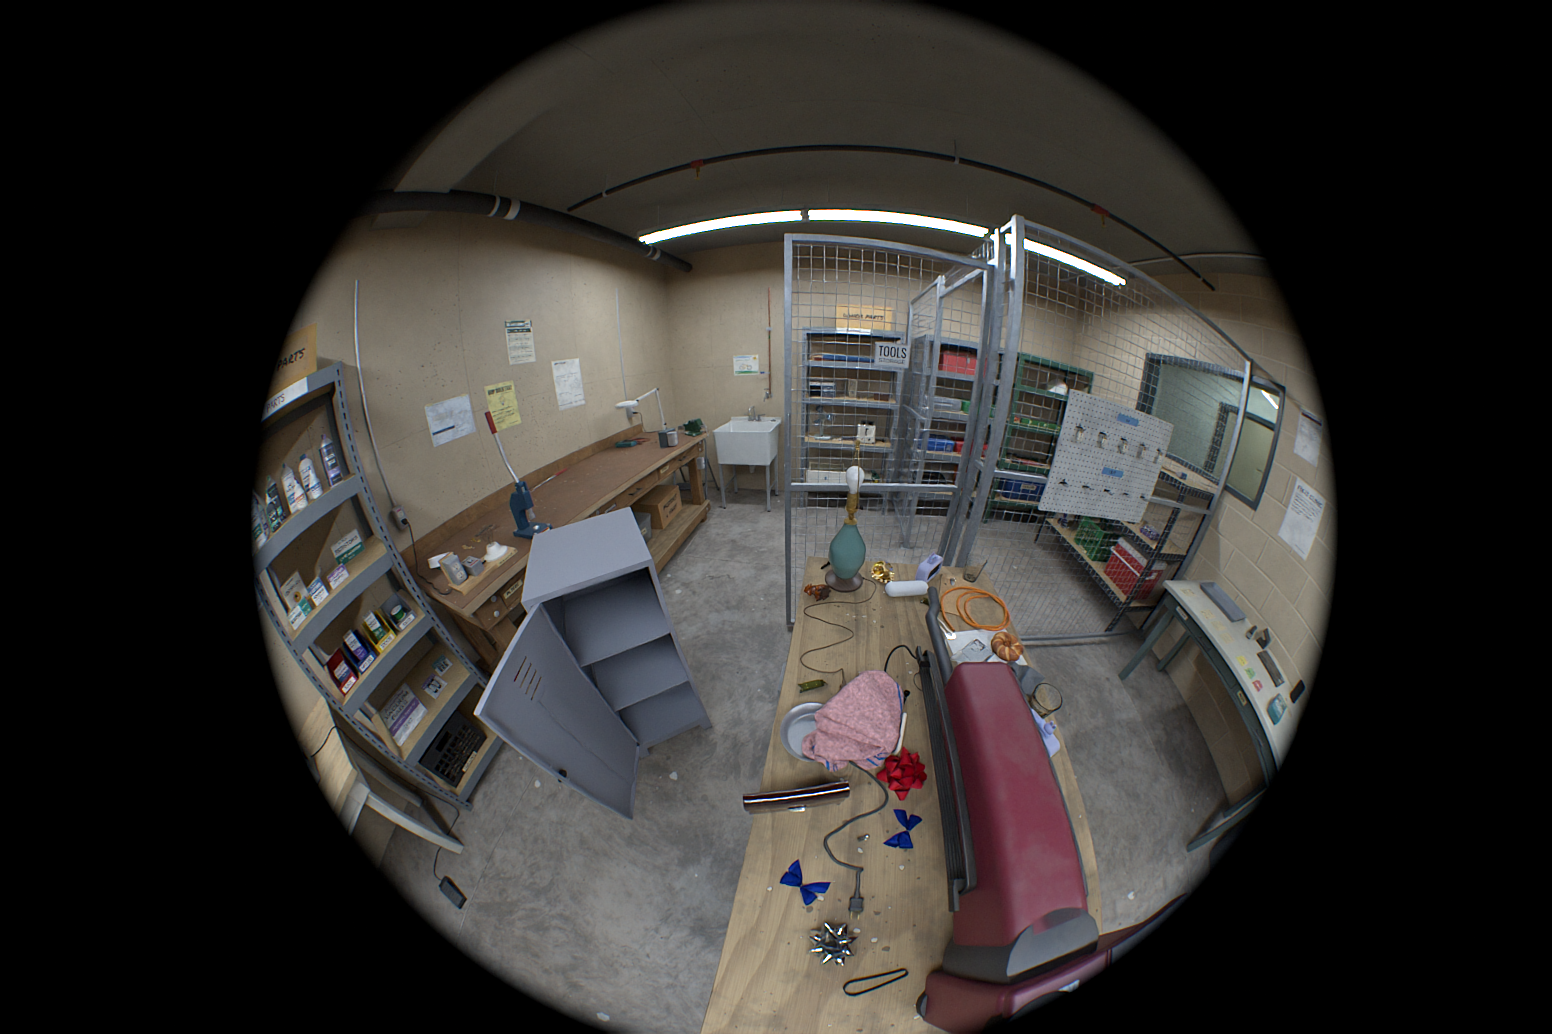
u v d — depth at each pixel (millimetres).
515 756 952
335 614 296
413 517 855
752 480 3774
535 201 907
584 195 1059
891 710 658
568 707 688
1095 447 997
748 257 2513
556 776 516
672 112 573
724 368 3146
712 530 2938
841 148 834
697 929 507
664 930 478
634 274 2187
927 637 885
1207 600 808
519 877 464
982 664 546
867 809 474
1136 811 564
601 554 811
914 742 600
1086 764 901
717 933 503
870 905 299
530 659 581
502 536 1101
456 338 899
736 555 2582
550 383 1659
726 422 3455
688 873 705
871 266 2421
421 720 588
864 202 1544
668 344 3054
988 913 172
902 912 278
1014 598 2051
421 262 502
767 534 2882
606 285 1904
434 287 647
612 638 919
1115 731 988
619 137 649
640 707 1238
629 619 1002
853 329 2399
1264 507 515
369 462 583
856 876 349
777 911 296
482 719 365
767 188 1396
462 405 1055
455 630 1080
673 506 2715
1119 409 889
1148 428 879
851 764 566
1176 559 1199
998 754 365
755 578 2322
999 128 507
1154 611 1398
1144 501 1040
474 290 887
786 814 471
